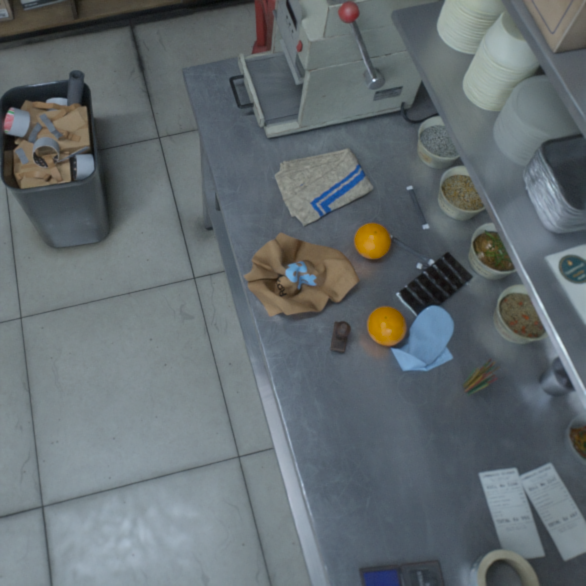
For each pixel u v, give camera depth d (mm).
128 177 2740
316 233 1655
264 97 1799
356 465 1402
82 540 2119
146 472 2209
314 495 1377
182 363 2376
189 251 2579
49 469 2221
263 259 1573
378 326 1467
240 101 1849
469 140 1218
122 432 2270
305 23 1516
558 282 1086
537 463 1395
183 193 2699
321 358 1509
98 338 2426
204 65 1911
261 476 2195
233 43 3061
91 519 2147
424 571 1302
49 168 2210
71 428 2280
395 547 1329
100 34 3105
